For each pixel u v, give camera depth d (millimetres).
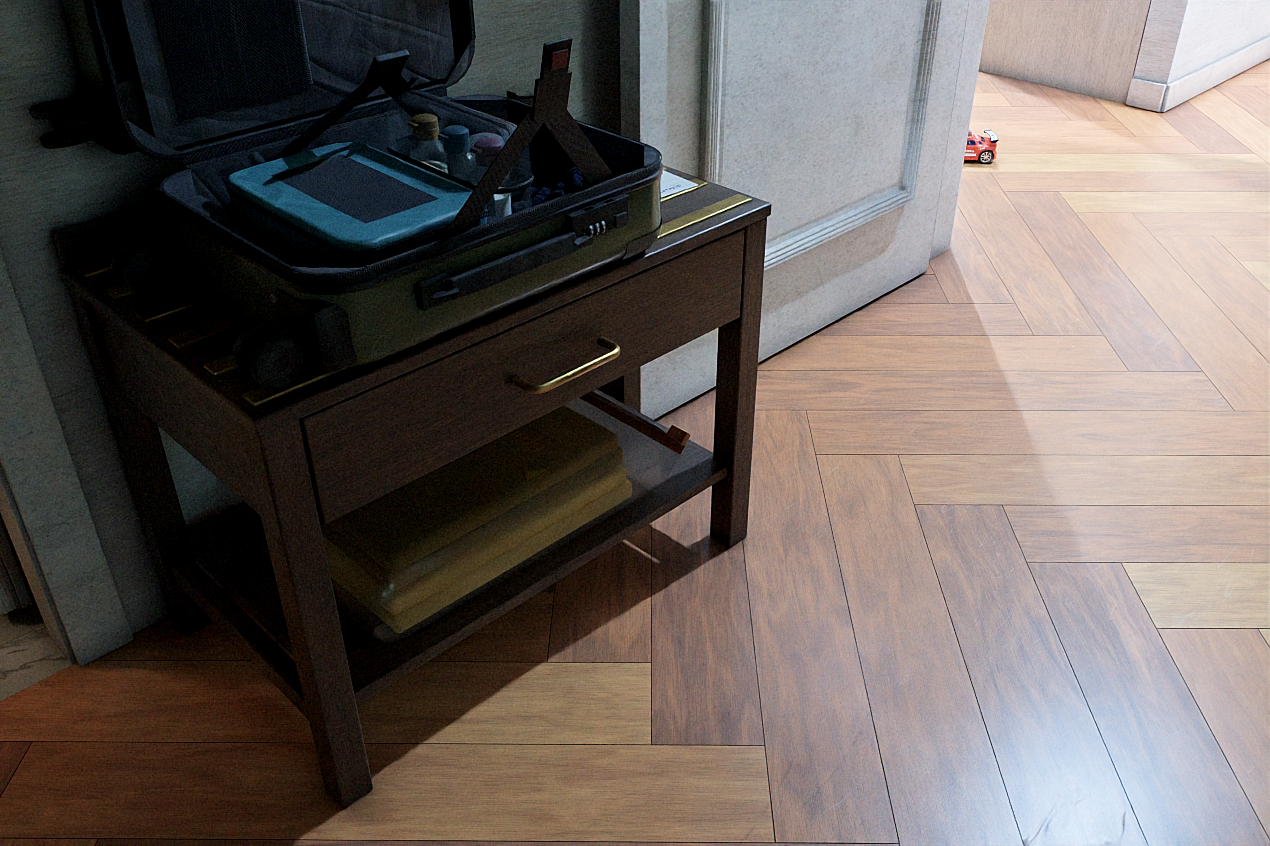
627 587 1553
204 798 1261
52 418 1274
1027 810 1243
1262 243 2495
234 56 1166
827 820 1233
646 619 1499
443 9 1321
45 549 1331
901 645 1457
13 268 1194
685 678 1410
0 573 1464
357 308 974
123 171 1235
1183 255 2444
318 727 1191
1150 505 1703
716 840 1212
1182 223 2589
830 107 1890
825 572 1577
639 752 1312
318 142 1252
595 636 1473
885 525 1665
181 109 1148
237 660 1439
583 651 1450
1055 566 1586
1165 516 1680
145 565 1453
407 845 1208
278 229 1088
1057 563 1591
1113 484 1747
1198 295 2284
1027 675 1412
